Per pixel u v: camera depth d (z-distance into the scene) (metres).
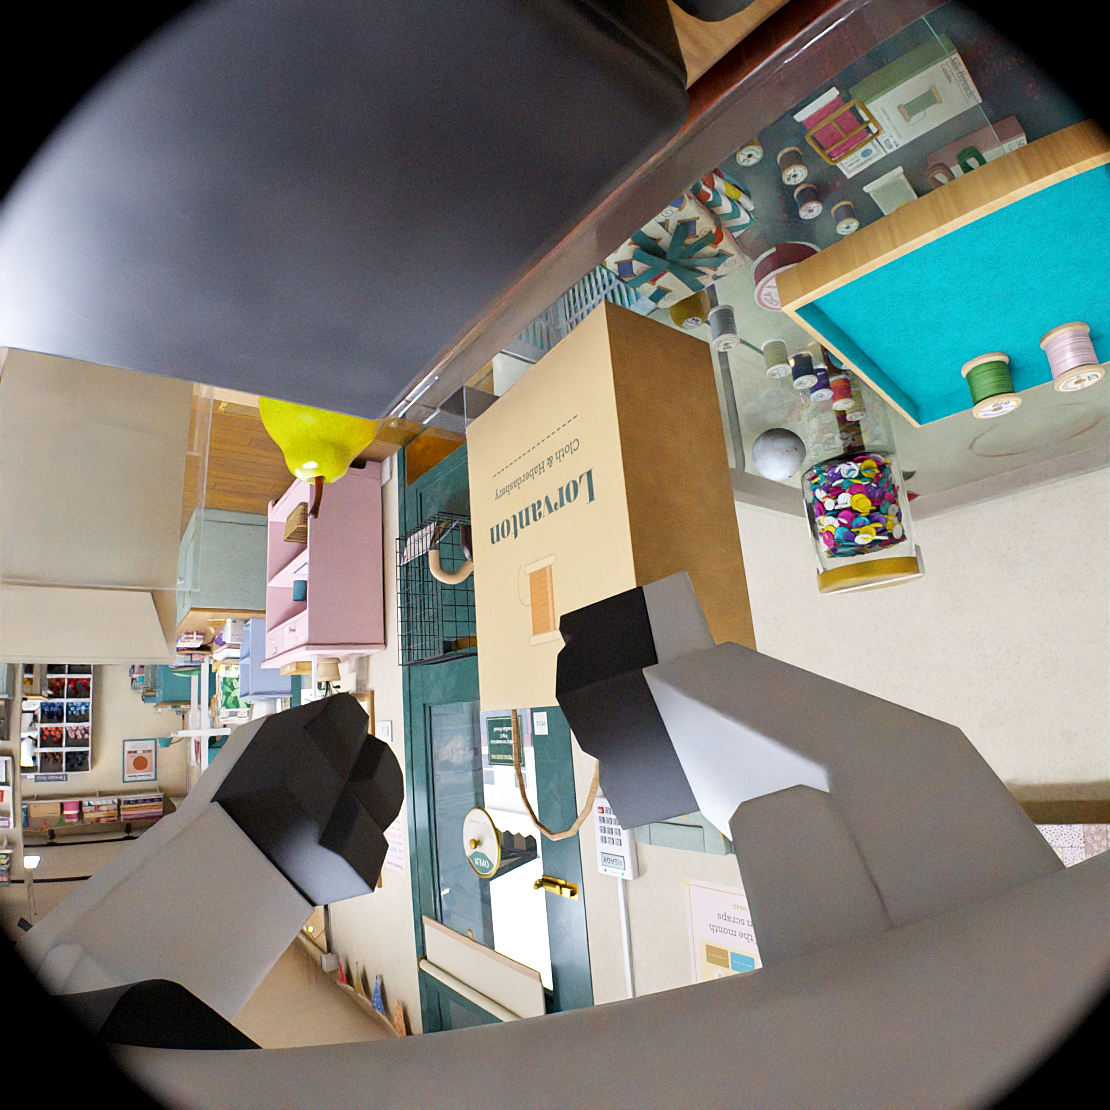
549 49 0.075
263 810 0.057
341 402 0.165
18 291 0.101
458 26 0.070
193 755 4.716
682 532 0.319
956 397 0.441
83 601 0.259
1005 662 0.820
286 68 0.072
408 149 0.089
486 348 0.364
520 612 0.369
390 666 2.491
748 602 0.329
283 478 2.767
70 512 0.262
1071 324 0.347
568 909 1.514
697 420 0.341
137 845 0.053
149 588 0.280
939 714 0.886
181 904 0.052
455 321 0.135
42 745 6.885
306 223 0.101
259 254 0.106
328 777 0.062
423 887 2.141
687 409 0.337
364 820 0.065
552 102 0.083
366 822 0.065
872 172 0.762
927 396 0.449
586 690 0.050
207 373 0.142
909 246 0.256
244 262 0.108
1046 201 0.245
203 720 4.292
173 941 0.050
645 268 0.506
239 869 0.057
